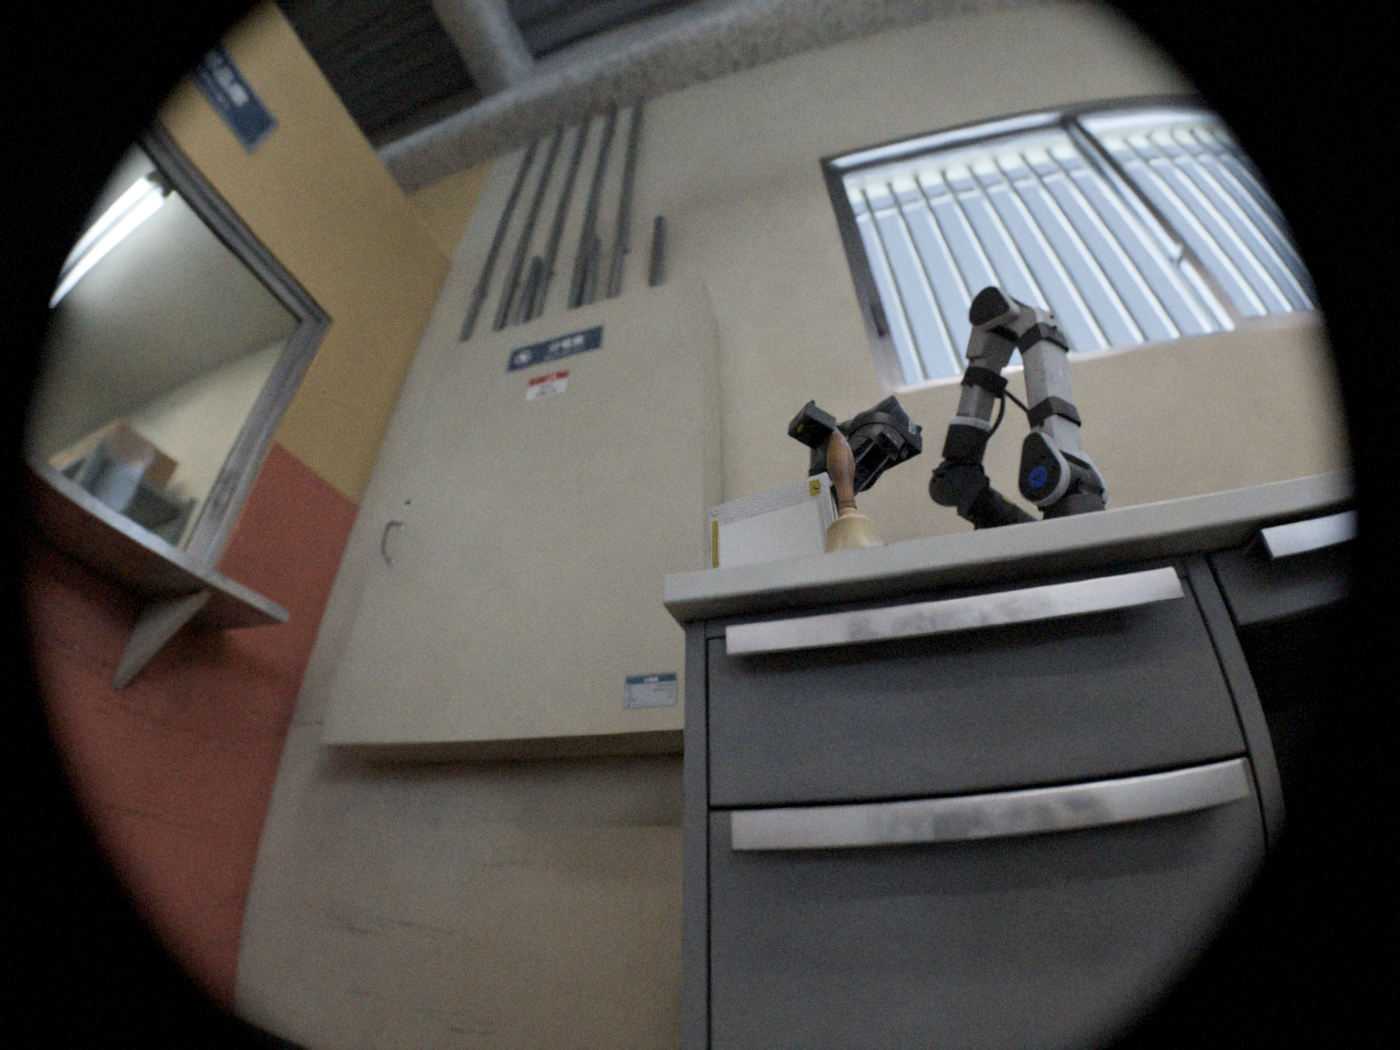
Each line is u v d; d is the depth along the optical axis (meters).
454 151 2.993
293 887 1.200
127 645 1.076
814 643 0.422
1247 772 0.317
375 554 1.411
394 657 1.224
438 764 1.255
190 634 1.229
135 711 1.070
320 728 1.408
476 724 1.079
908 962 0.332
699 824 0.415
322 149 1.796
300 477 1.603
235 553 1.374
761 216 1.939
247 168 1.497
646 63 2.649
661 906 0.978
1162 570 0.369
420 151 2.993
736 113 2.423
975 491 0.796
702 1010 0.352
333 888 1.172
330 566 1.664
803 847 0.357
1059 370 0.702
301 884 1.198
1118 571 0.410
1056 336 0.715
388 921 1.100
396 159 3.014
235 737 1.289
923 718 0.405
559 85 2.728
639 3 3.163
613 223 2.220
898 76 2.205
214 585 1.063
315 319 1.748
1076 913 0.316
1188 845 0.311
